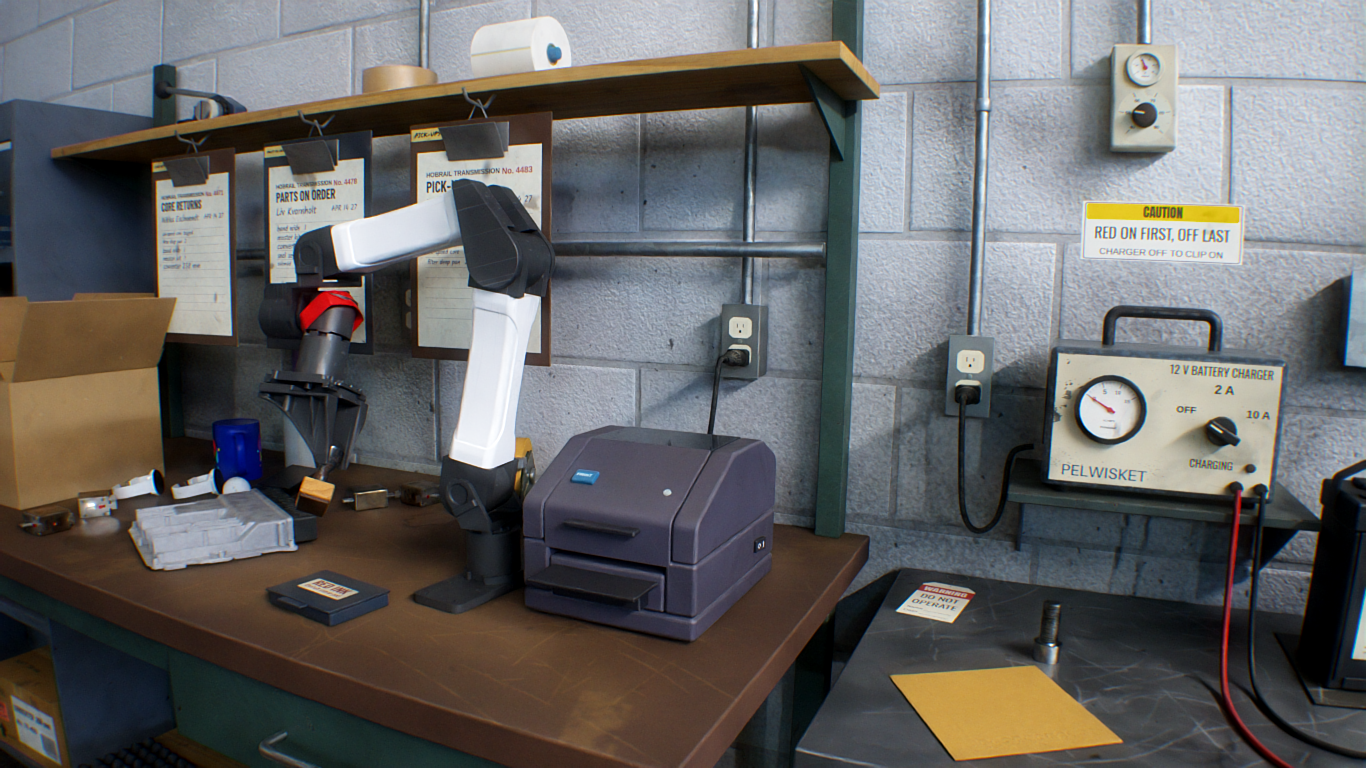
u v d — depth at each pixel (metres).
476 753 0.689
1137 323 1.049
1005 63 1.078
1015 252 1.104
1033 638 0.947
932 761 0.694
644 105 1.189
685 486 0.865
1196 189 1.000
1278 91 0.941
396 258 0.976
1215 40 0.965
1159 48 0.963
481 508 0.946
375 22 1.510
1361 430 0.944
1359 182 0.913
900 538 1.214
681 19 1.260
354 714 0.747
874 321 1.195
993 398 1.138
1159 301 1.035
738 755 1.364
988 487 1.154
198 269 1.360
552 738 0.656
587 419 1.411
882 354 1.196
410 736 0.740
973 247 1.098
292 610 0.884
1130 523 1.079
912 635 0.961
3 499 1.221
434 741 0.708
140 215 1.797
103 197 1.710
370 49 1.517
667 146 1.295
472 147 1.090
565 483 0.905
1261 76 0.948
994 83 1.090
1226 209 0.985
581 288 1.387
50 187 1.597
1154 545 1.068
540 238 0.961
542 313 1.083
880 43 1.143
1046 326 1.099
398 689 0.726
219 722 0.865
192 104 1.746
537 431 1.455
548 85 1.068
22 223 1.551
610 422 1.393
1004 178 1.098
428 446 1.561
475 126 1.067
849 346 1.168
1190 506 0.871
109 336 1.303
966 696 0.806
